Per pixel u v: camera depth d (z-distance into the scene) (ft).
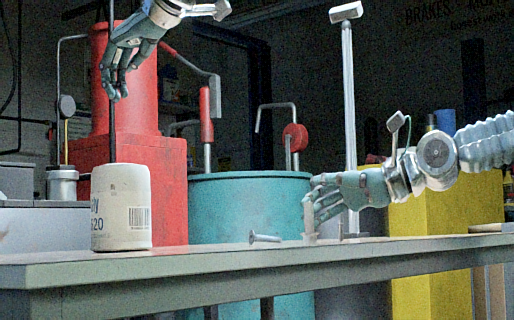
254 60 40.592
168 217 7.365
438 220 11.462
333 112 39.725
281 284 2.844
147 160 7.192
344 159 39.104
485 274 8.045
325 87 40.154
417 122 36.332
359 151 38.509
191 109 18.854
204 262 2.475
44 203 5.715
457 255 4.110
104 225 3.324
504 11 33.594
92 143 7.134
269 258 2.748
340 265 3.176
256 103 40.446
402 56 37.061
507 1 33.520
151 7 3.097
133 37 3.285
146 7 3.118
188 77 19.976
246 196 8.310
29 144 15.781
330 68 39.989
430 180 3.619
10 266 2.002
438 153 3.563
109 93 3.337
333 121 39.698
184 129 19.698
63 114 7.271
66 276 2.041
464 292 12.074
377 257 3.426
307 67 41.038
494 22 33.891
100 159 7.038
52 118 16.309
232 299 2.617
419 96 36.323
